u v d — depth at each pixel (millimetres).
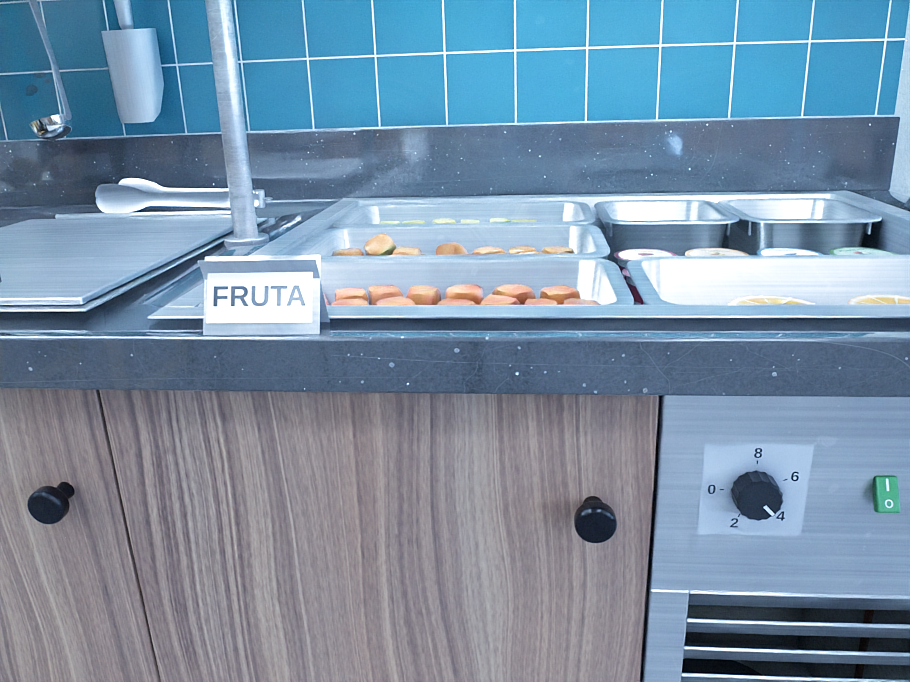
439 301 667
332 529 570
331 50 1043
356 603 591
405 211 1031
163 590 607
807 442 508
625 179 1041
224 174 1096
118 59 1006
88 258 693
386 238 837
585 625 576
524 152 1043
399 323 498
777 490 503
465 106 1050
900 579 535
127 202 1019
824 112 1004
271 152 1079
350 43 1037
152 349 490
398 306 529
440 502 552
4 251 742
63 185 1127
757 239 860
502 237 851
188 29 1052
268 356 483
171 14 1048
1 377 509
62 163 1116
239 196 766
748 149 1011
